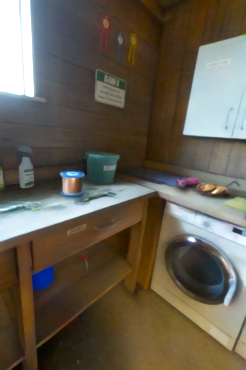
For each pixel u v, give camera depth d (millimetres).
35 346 773
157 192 1167
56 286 1106
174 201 1088
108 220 924
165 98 1731
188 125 1389
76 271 1239
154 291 1424
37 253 660
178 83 1621
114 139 1577
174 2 1511
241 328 1063
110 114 1470
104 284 1153
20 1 954
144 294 1388
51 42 1006
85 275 1211
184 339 1099
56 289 1085
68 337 1052
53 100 1099
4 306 954
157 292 1386
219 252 983
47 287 1093
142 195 1049
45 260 695
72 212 742
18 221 633
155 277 1376
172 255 1203
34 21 923
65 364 929
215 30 1364
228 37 1313
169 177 1549
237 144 1366
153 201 1251
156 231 1264
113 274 1243
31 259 667
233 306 998
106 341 1050
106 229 862
